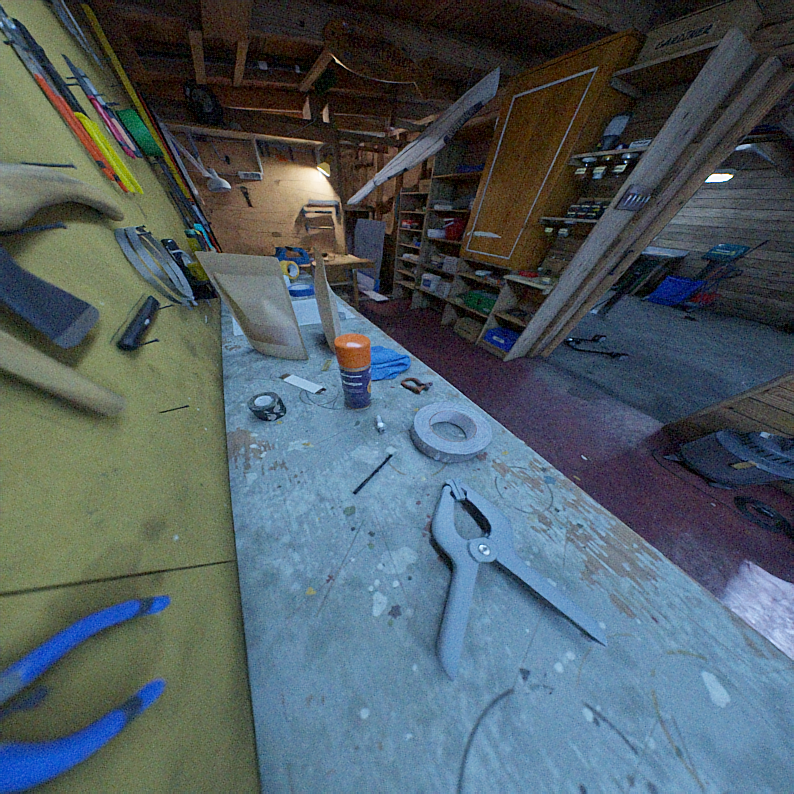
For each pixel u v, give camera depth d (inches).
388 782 6.03
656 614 9.05
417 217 107.35
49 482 4.97
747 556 37.91
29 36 11.33
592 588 9.73
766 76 33.33
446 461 14.61
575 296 67.87
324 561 10.31
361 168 132.61
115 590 5.20
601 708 7.14
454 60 48.84
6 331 5.42
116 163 15.41
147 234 13.44
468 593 8.75
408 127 71.11
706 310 150.86
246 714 6.76
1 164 6.26
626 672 7.79
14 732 3.04
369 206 136.95
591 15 36.42
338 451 15.14
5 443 4.53
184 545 7.86
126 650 4.81
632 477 49.90
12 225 5.85
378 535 11.27
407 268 127.82
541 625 8.77
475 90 53.19
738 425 49.80
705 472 47.36
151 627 5.53
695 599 9.44
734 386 79.52
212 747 5.39
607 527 11.77
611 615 9.03
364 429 16.70
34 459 4.89
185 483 9.51
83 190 9.57
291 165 76.59
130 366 9.42
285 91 68.34
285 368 22.39
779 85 34.19
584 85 41.01
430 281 106.70
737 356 98.34
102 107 17.77
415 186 107.71
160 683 4.62
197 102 54.98
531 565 10.40
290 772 6.09
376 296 136.58
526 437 58.34
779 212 116.77
